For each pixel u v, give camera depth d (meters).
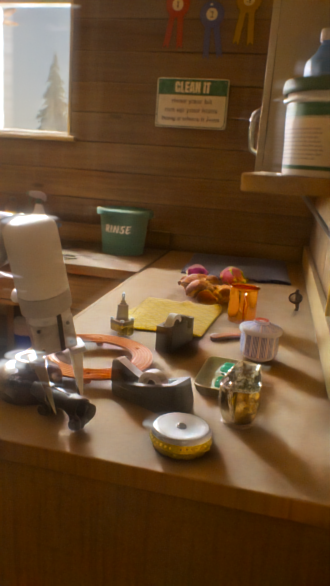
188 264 2.221
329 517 0.687
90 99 2.533
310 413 0.942
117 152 2.559
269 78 1.187
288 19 1.148
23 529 0.830
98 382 1.010
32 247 0.678
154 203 2.574
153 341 1.262
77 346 0.794
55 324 0.756
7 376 0.894
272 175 0.626
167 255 2.440
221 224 2.516
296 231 2.437
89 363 1.100
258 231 2.480
